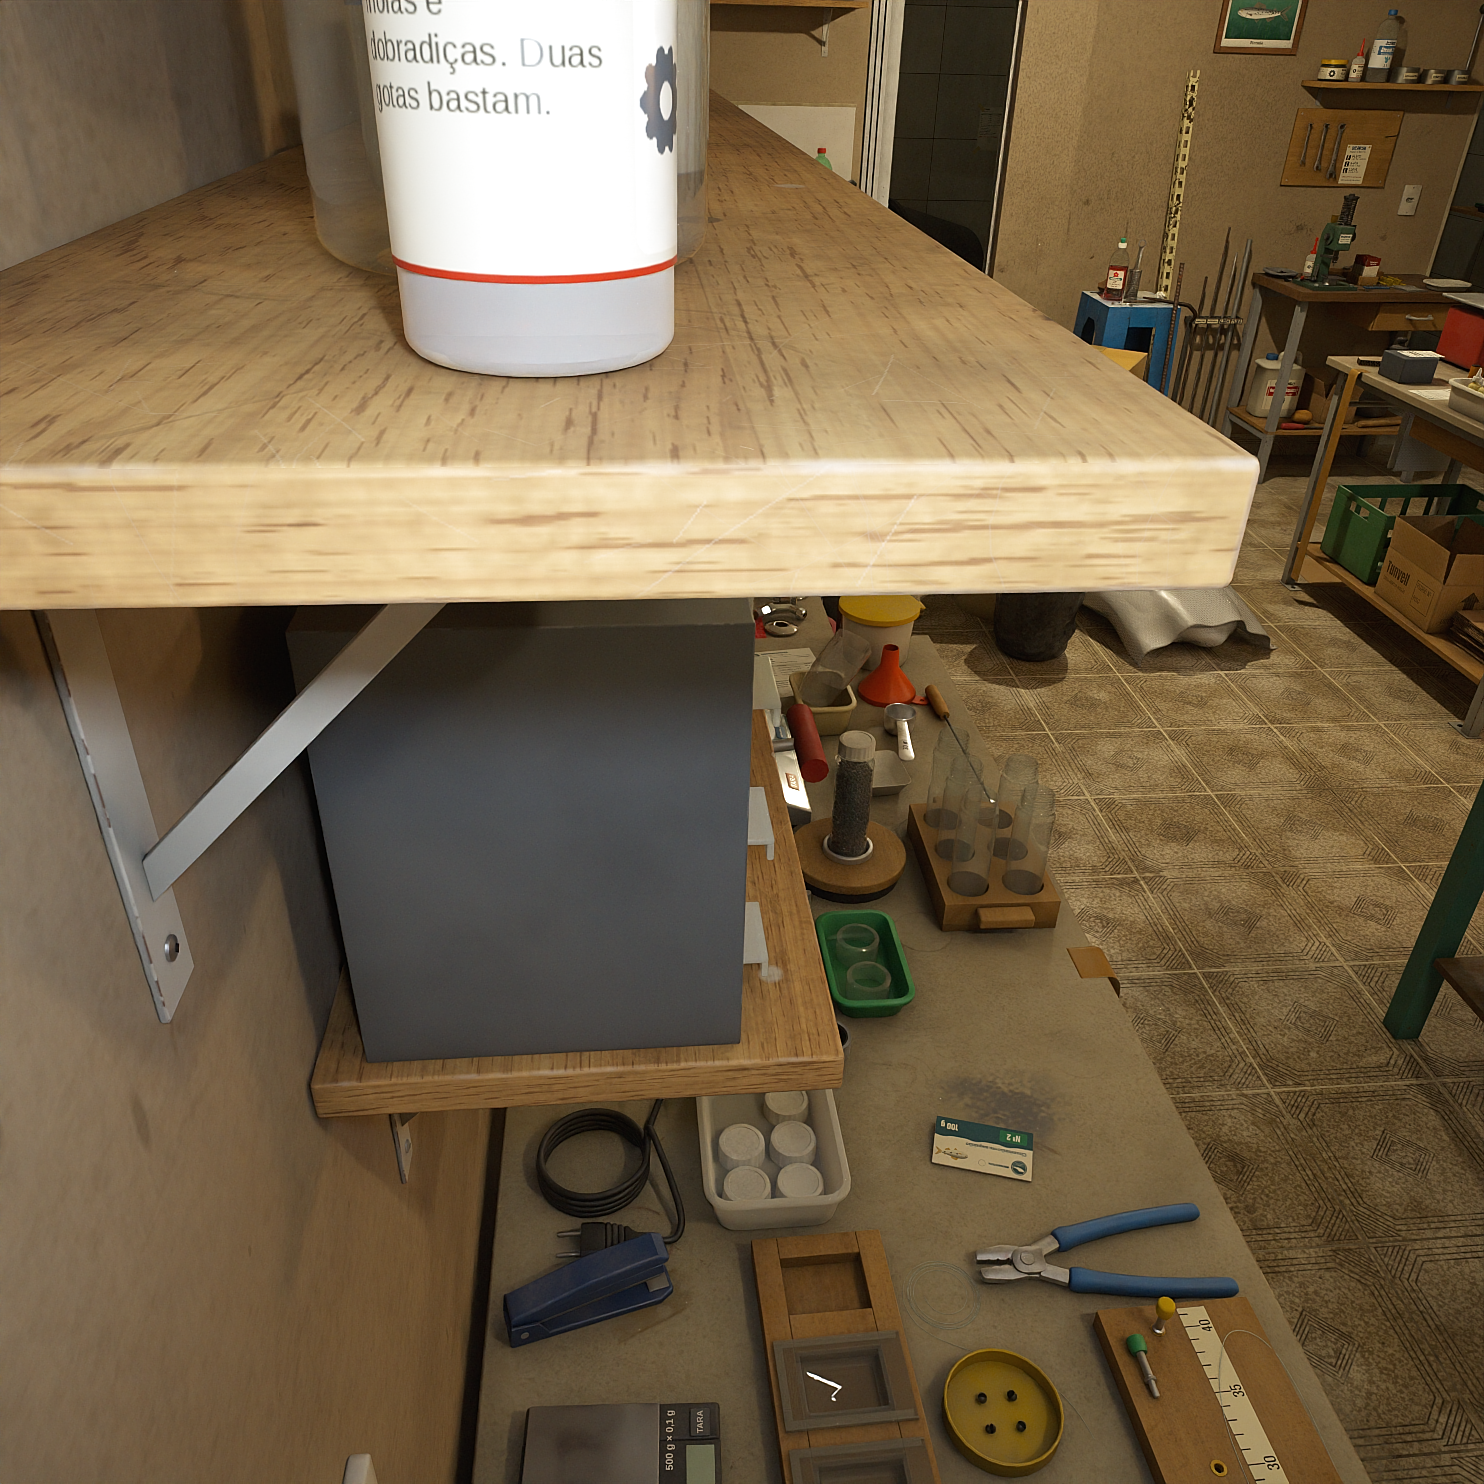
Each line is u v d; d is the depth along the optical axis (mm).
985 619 4015
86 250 274
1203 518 165
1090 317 4872
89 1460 284
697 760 426
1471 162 6329
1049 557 165
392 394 177
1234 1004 2450
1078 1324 912
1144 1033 2373
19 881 259
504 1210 986
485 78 162
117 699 305
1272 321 5346
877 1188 1014
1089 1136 1067
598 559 159
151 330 208
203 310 223
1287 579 4313
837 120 4645
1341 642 3931
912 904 1343
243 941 408
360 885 440
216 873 383
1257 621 3830
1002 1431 838
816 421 171
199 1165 361
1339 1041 2367
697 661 405
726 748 424
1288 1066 2307
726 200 378
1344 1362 1794
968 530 162
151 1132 326
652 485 155
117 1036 306
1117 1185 1023
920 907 1339
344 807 422
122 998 310
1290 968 2549
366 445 156
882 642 1794
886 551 163
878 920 1282
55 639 272
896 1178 1023
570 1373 869
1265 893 2770
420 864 438
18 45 269
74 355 192
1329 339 5413
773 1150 1026
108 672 300
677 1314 911
